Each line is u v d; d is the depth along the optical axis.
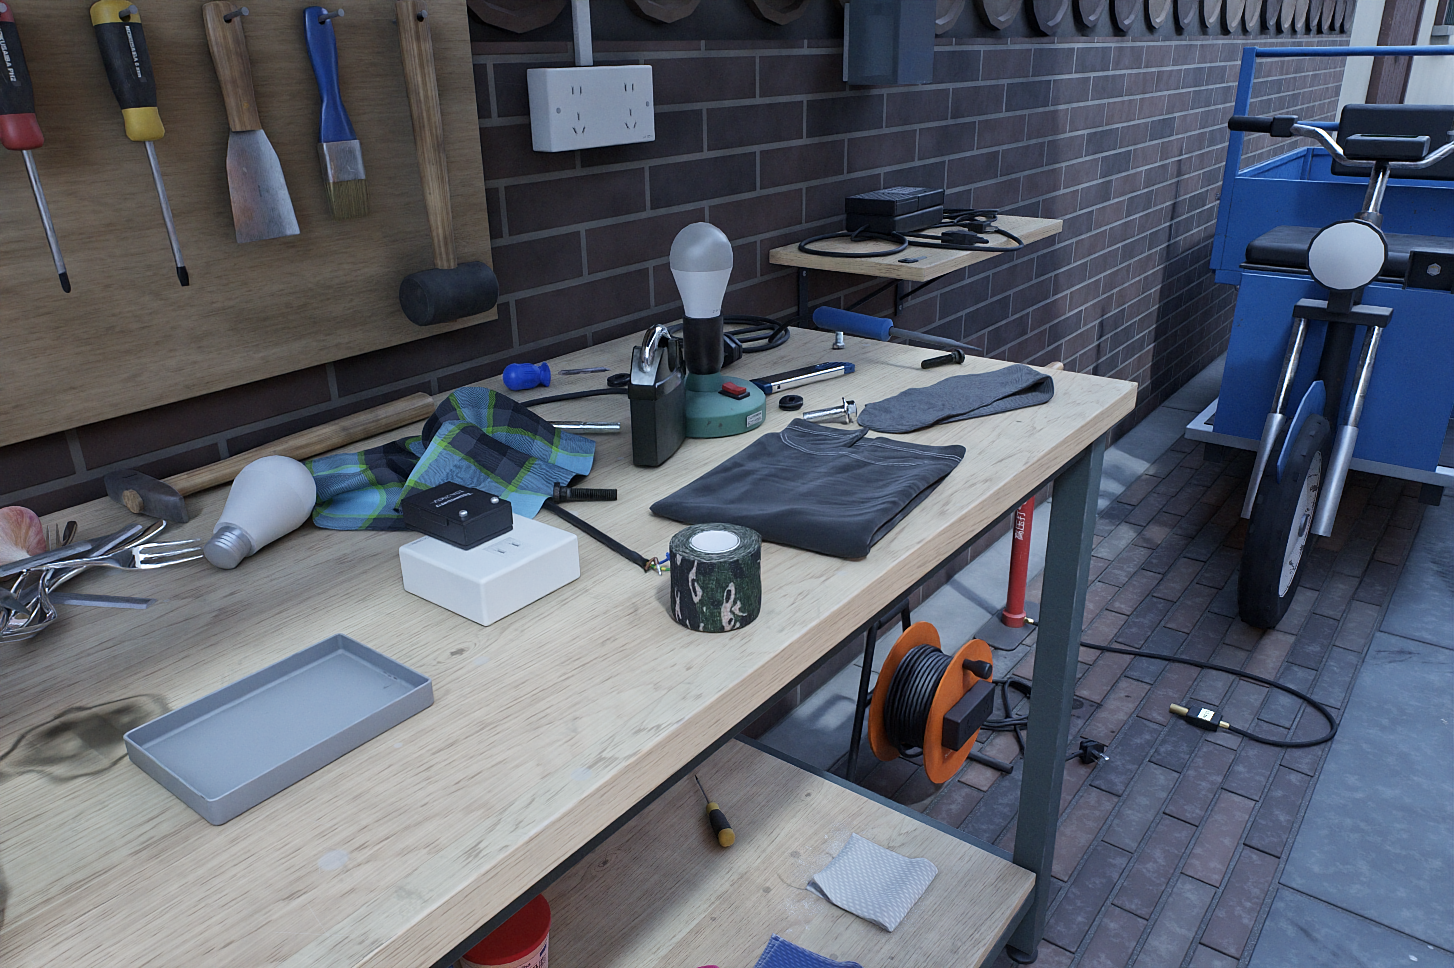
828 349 1.282
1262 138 3.898
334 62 0.943
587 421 1.048
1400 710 1.933
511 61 1.135
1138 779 1.766
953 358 1.204
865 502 0.817
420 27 0.977
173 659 0.646
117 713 0.593
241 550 0.757
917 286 1.990
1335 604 2.298
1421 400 2.183
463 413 0.918
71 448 0.869
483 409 0.947
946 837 1.412
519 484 0.869
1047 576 1.208
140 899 0.462
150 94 0.812
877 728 1.660
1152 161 2.938
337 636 0.640
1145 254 3.074
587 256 1.288
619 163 1.297
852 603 0.709
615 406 1.091
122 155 0.837
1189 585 2.398
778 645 0.649
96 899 0.462
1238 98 2.911
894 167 1.826
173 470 0.940
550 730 0.571
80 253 0.829
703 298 0.982
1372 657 2.100
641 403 0.900
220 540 0.749
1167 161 3.047
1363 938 1.445
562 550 0.714
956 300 2.137
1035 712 1.276
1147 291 3.170
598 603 0.702
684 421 0.976
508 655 0.643
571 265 1.270
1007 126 2.149
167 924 0.448
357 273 1.026
